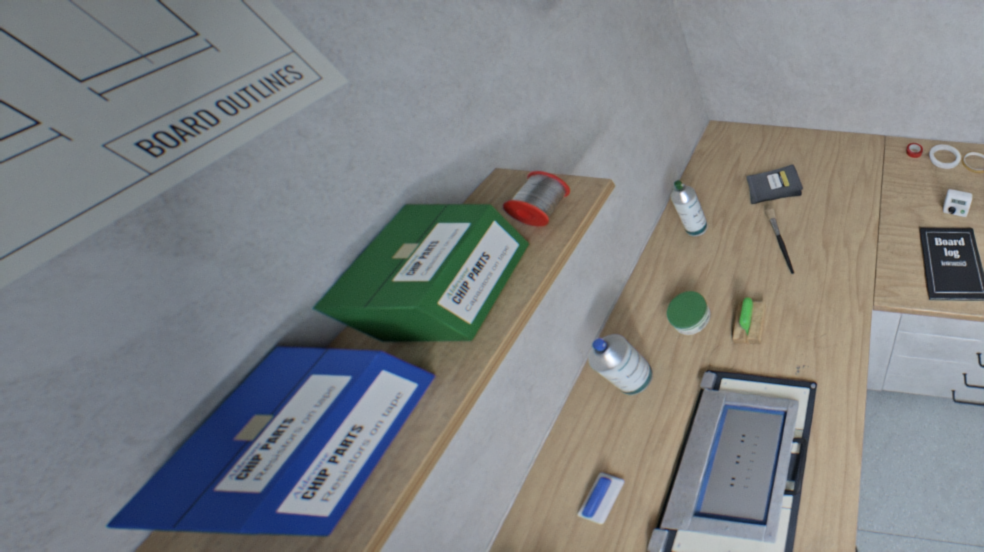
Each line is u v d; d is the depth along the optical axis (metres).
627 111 0.990
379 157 0.503
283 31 0.412
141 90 0.336
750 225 1.168
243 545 0.356
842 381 0.898
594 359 0.757
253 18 0.392
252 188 0.402
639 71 1.024
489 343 0.474
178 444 0.372
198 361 0.379
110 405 0.336
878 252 1.119
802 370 0.912
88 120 0.315
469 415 0.652
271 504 0.323
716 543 0.706
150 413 0.355
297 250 0.438
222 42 0.375
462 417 0.434
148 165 0.343
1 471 0.295
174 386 0.367
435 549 0.617
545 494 0.757
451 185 0.592
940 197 1.254
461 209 0.493
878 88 1.302
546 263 0.544
